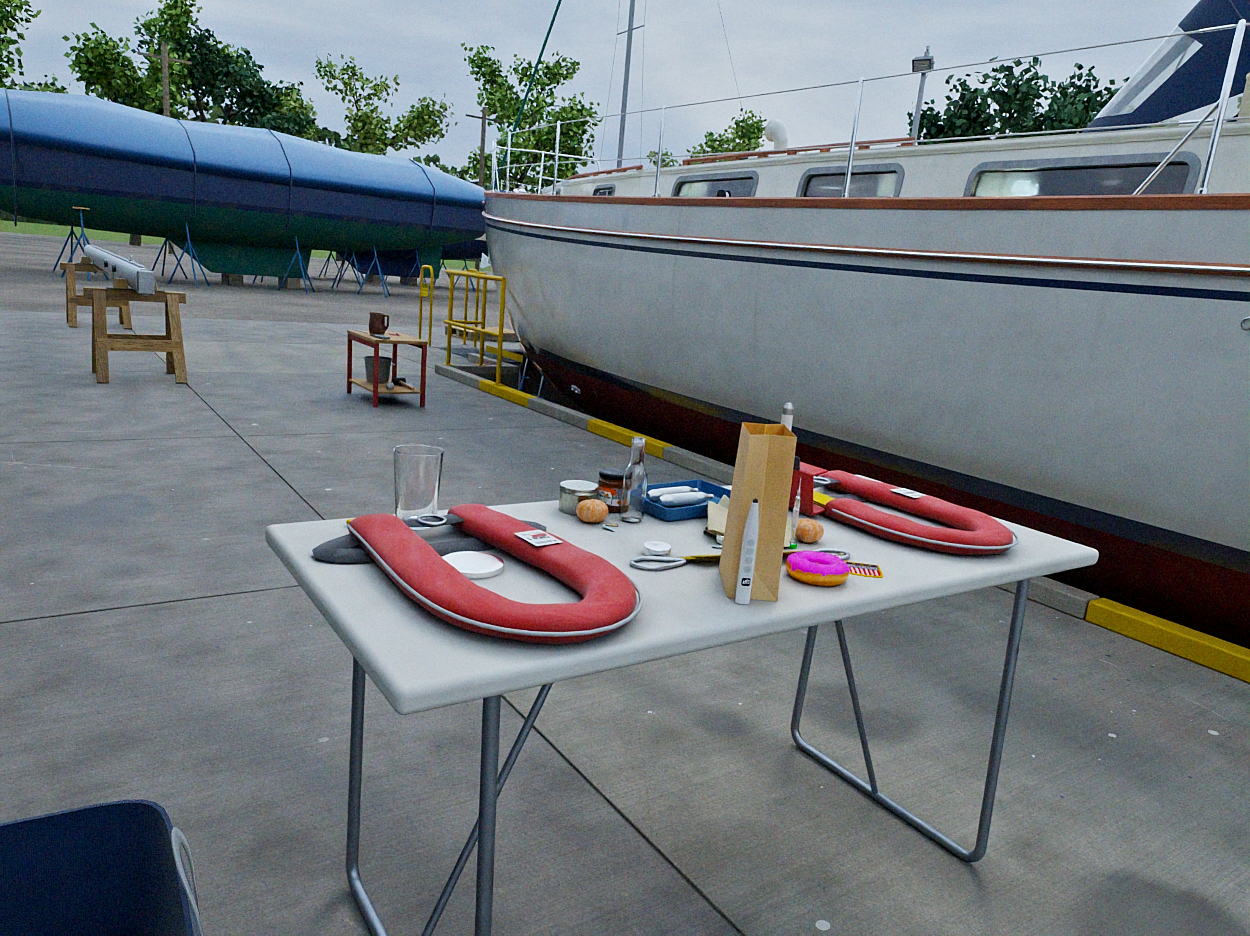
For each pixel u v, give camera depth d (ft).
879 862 6.329
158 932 4.969
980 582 5.216
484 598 3.778
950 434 13.093
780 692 8.800
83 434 16.679
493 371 30.265
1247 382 9.680
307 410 20.985
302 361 29.207
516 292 26.555
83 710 7.349
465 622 3.690
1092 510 11.642
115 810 4.893
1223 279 9.767
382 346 35.644
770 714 8.335
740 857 6.243
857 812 6.907
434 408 22.792
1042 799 7.329
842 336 14.391
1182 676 10.109
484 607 3.708
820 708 8.544
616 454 19.237
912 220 13.054
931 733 8.258
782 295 15.411
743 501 4.320
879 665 9.648
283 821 6.183
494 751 3.723
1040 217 11.430
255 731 7.266
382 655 3.473
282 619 9.430
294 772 6.758
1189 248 10.023
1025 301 11.680
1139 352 10.564
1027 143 13.924
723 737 7.842
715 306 17.008
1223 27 9.905
